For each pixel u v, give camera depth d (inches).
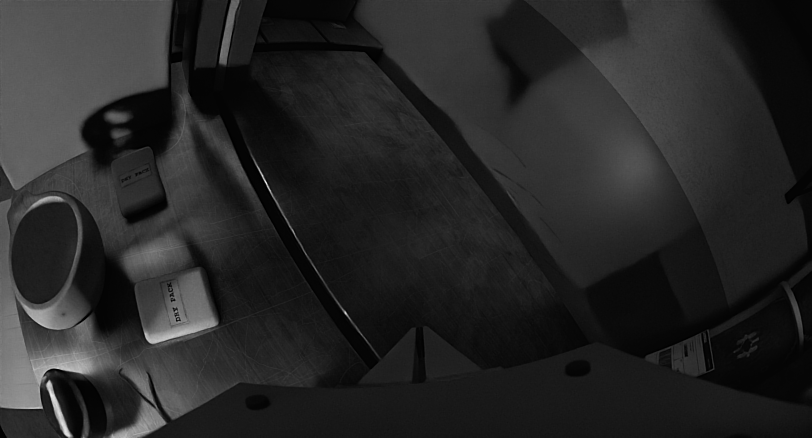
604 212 18.52
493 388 2.13
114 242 6.43
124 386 4.48
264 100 13.91
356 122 17.05
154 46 6.51
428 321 12.47
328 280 11.02
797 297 4.99
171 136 9.72
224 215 9.81
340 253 11.96
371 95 19.54
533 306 16.99
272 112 13.81
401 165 17.14
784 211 7.55
